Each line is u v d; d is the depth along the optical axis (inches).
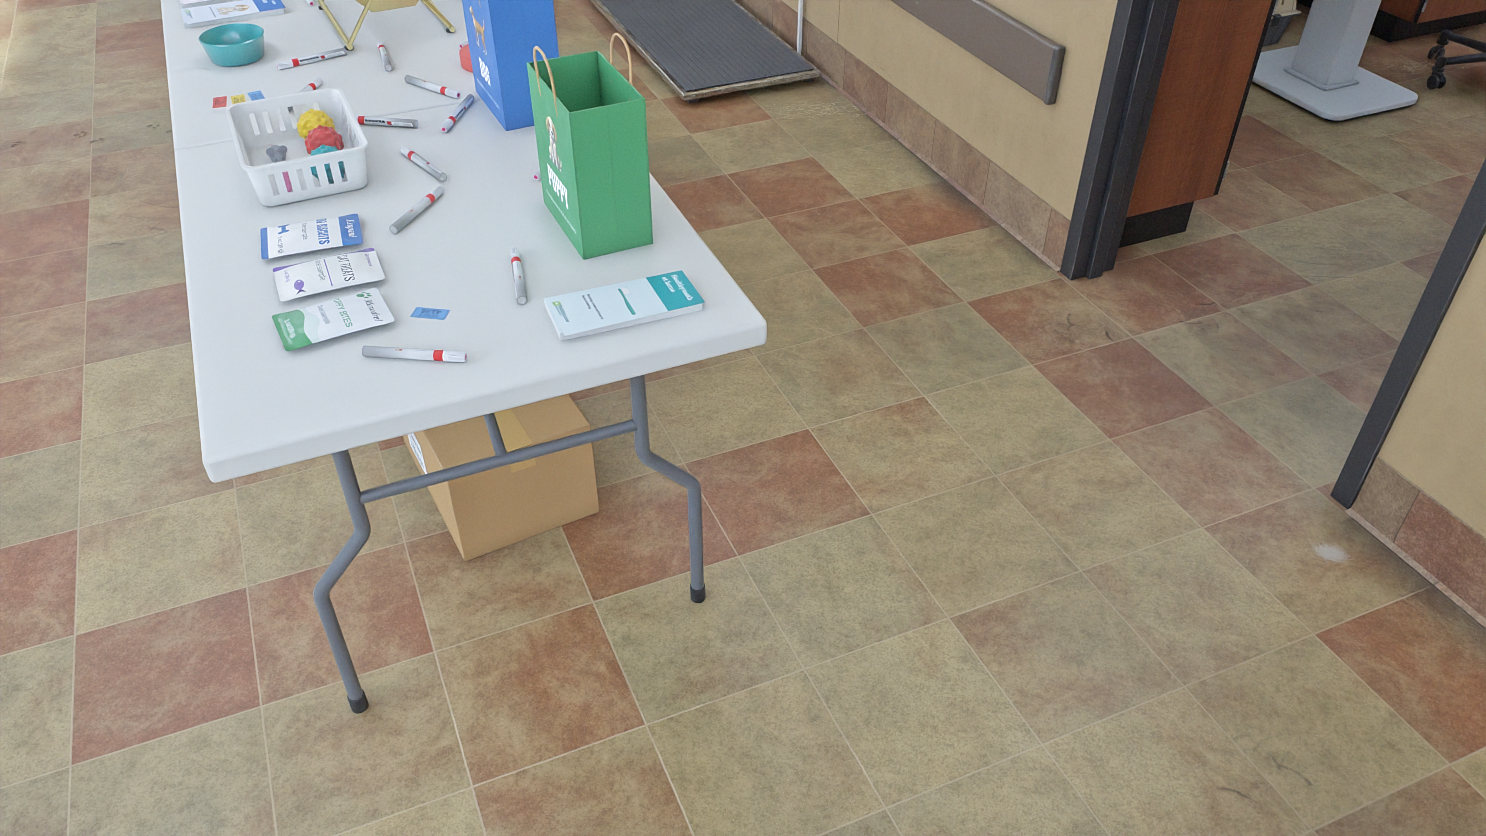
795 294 118.01
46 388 105.32
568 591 86.07
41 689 78.90
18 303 116.30
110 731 76.25
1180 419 102.26
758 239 126.67
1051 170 119.16
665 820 71.26
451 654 81.38
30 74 161.83
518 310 63.84
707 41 166.38
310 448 55.88
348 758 74.68
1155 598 85.69
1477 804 72.29
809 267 122.13
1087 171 113.01
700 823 71.10
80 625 83.36
